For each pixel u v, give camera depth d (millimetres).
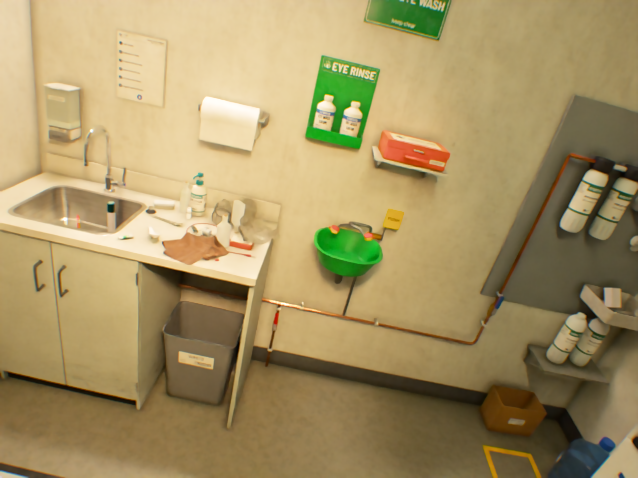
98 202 1760
